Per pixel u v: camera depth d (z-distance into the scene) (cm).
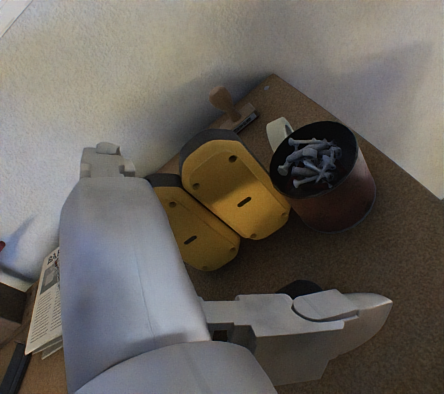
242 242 35.6
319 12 48.8
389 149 73.8
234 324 9.6
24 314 57.2
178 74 49.1
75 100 46.7
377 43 55.1
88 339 6.7
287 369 10.1
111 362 6.3
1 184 50.8
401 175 27.8
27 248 60.6
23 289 67.1
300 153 27.4
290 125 37.9
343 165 27.5
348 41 53.4
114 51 44.1
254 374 6.1
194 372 5.6
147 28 43.5
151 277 8.1
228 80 52.1
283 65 53.1
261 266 32.2
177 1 42.4
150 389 5.1
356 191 25.4
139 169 57.5
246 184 27.5
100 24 41.2
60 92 45.2
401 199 26.6
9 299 56.8
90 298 7.3
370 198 27.4
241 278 32.8
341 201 25.3
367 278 24.8
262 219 30.9
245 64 51.2
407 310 21.4
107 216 9.3
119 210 9.7
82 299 7.3
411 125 71.1
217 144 25.0
